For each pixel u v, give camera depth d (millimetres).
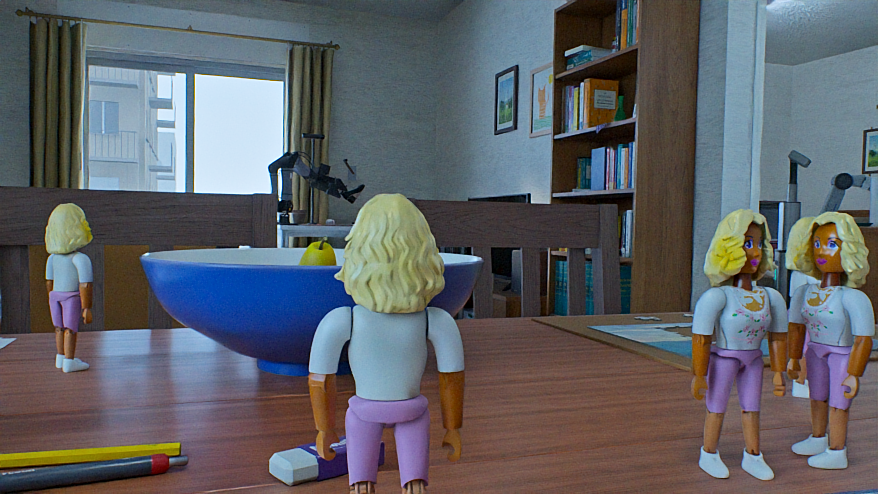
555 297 3488
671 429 431
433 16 5812
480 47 5085
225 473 342
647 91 2810
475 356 655
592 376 578
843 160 6766
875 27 5884
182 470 345
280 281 462
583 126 3265
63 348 572
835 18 5655
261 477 338
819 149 7024
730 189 2790
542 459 371
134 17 5102
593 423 441
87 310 555
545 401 493
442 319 245
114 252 1857
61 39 4795
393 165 5865
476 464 362
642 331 792
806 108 7175
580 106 3292
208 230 987
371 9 5653
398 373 238
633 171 2918
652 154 2831
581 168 3469
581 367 614
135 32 5109
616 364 630
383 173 5838
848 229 364
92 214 936
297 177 5376
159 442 387
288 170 4158
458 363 247
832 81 6886
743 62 2785
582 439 407
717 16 2804
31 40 4827
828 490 335
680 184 2886
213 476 338
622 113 3168
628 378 573
